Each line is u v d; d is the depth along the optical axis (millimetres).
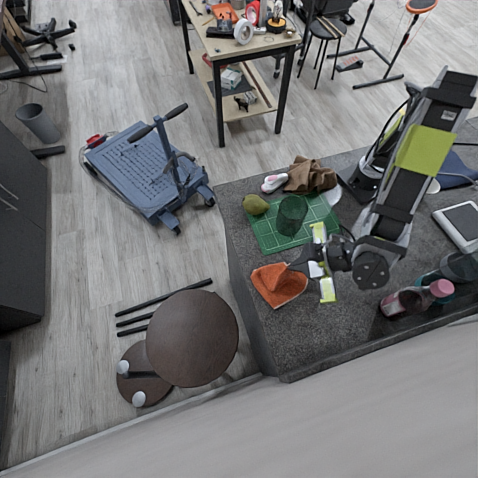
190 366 862
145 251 1784
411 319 682
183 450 281
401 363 322
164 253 1776
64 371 1450
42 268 1638
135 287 1668
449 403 154
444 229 797
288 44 1640
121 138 2040
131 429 905
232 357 874
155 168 1893
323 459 139
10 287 1342
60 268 1734
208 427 365
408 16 3183
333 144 2229
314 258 527
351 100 2494
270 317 689
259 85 2261
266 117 2397
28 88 2631
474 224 785
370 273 474
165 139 1313
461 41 2911
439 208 840
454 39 2933
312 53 2868
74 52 2925
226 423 345
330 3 2852
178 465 230
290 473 137
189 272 1710
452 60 2756
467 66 2702
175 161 1409
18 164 1711
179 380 843
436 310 692
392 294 647
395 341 565
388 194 484
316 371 540
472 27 3035
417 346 414
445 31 3012
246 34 1600
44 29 2962
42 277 1612
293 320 685
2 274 1316
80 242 1822
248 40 1610
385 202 488
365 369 372
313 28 2263
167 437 414
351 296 712
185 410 849
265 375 1177
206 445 264
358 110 2427
